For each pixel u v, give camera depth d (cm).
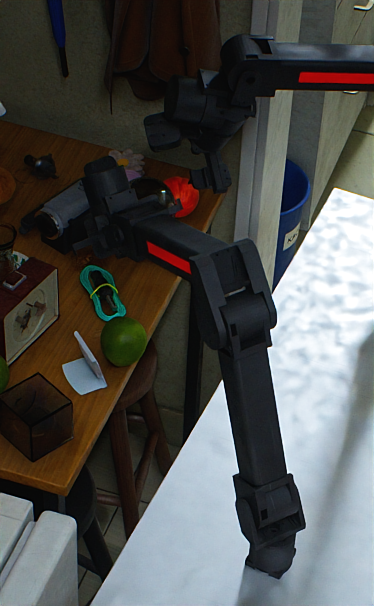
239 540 219.6
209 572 215.5
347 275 258.0
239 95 216.5
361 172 399.4
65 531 208.7
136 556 216.3
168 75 244.0
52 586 207.0
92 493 265.0
